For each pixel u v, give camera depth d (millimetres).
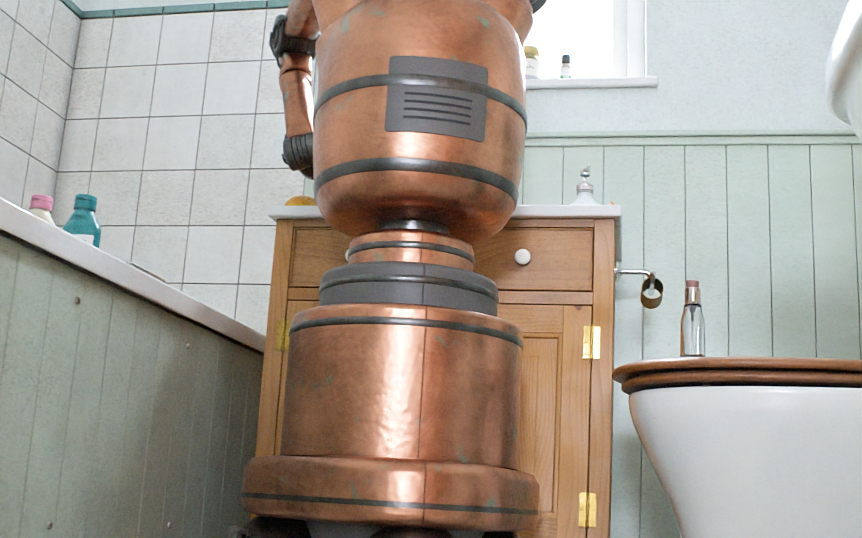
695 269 2307
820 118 2343
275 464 1565
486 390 1549
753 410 1550
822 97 2354
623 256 2347
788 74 2384
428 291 1583
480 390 1541
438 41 1631
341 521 1436
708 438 1584
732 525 1576
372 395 1502
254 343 2250
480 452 1523
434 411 1500
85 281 1569
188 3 2767
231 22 2713
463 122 1608
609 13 2685
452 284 1597
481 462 1522
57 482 1490
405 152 1592
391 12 1655
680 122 2409
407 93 1603
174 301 1846
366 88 1626
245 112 2639
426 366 1511
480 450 1524
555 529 1890
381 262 1600
